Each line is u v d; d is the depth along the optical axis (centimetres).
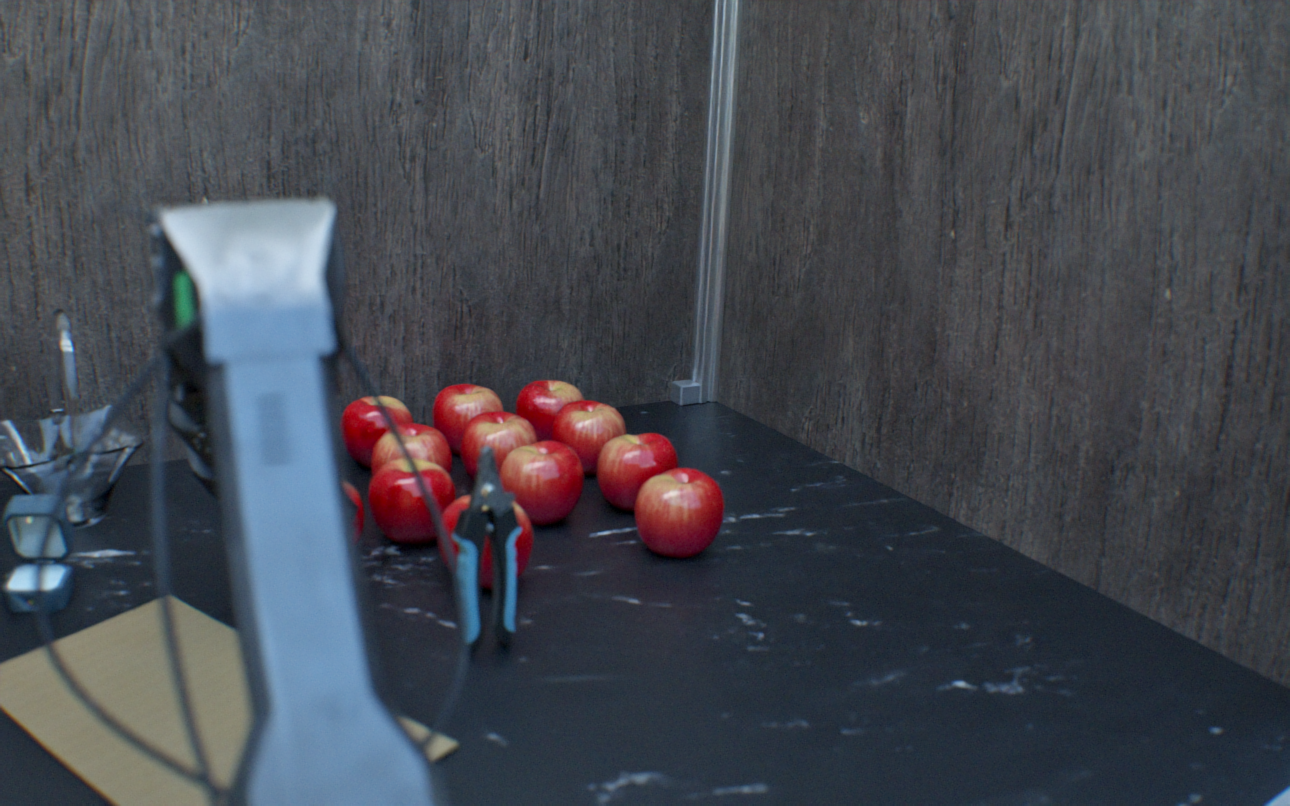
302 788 37.6
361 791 38.4
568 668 83.6
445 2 121.7
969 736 76.0
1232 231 83.2
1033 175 101.7
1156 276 90.7
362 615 40.9
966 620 93.7
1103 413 97.6
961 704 80.3
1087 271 97.5
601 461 113.0
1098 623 93.3
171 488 111.9
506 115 129.6
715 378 152.2
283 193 118.5
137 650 79.1
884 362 123.6
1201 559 89.0
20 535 87.3
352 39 117.5
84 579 90.1
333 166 120.7
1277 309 80.2
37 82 100.8
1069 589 100.1
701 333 149.9
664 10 136.2
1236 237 82.9
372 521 107.8
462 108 126.6
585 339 143.6
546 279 138.4
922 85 113.1
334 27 116.0
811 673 84.5
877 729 76.9
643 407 149.2
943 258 113.8
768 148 137.6
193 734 36.3
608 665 84.4
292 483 41.0
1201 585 89.1
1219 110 82.5
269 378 41.9
